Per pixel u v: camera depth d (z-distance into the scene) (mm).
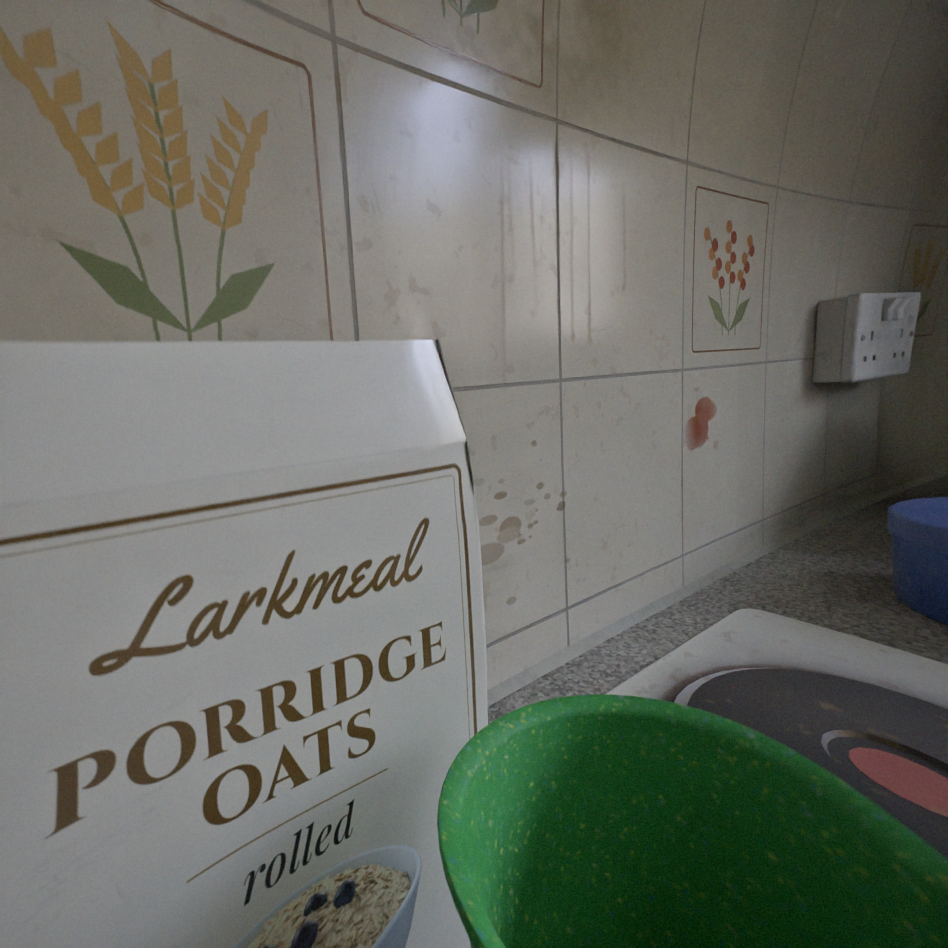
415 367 158
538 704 154
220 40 229
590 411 392
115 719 119
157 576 121
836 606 456
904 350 675
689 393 473
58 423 112
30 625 110
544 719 151
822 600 466
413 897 165
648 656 387
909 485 828
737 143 487
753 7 471
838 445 687
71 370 114
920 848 119
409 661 158
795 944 137
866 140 629
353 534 146
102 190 206
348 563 145
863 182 644
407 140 284
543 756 150
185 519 123
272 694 136
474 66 308
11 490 108
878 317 622
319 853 147
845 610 450
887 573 522
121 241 210
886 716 307
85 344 116
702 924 148
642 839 152
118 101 209
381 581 151
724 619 423
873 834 122
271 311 246
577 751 153
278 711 138
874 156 647
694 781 147
